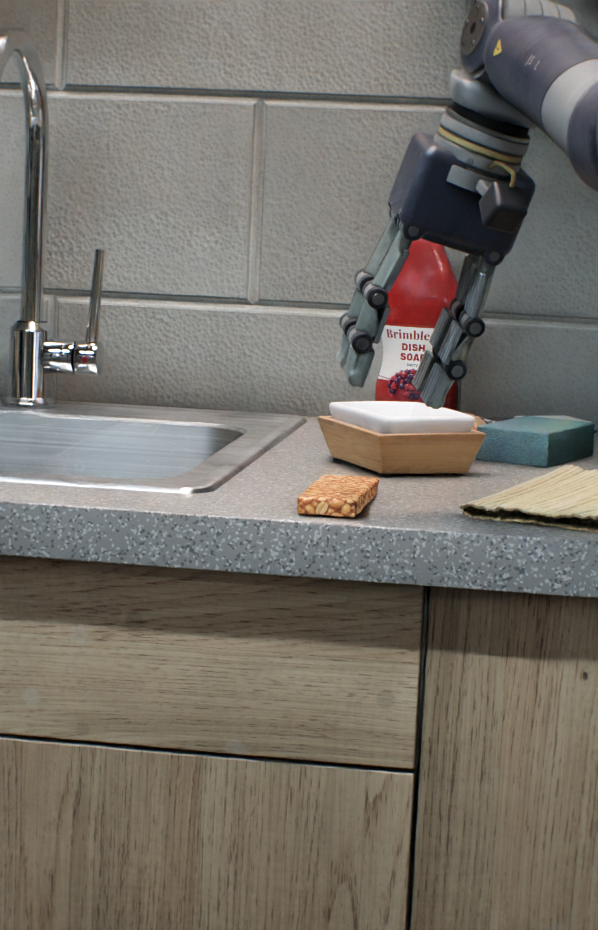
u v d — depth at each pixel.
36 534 1.585
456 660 1.589
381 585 1.590
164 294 2.182
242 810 1.631
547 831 1.596
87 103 2.167
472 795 1.601
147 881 1.651
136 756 1.638
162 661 1.625
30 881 1.667
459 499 1.683
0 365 2.219
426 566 1.542
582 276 2.113
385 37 2.110
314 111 2.132
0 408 2.113
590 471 1.792
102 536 1.577
